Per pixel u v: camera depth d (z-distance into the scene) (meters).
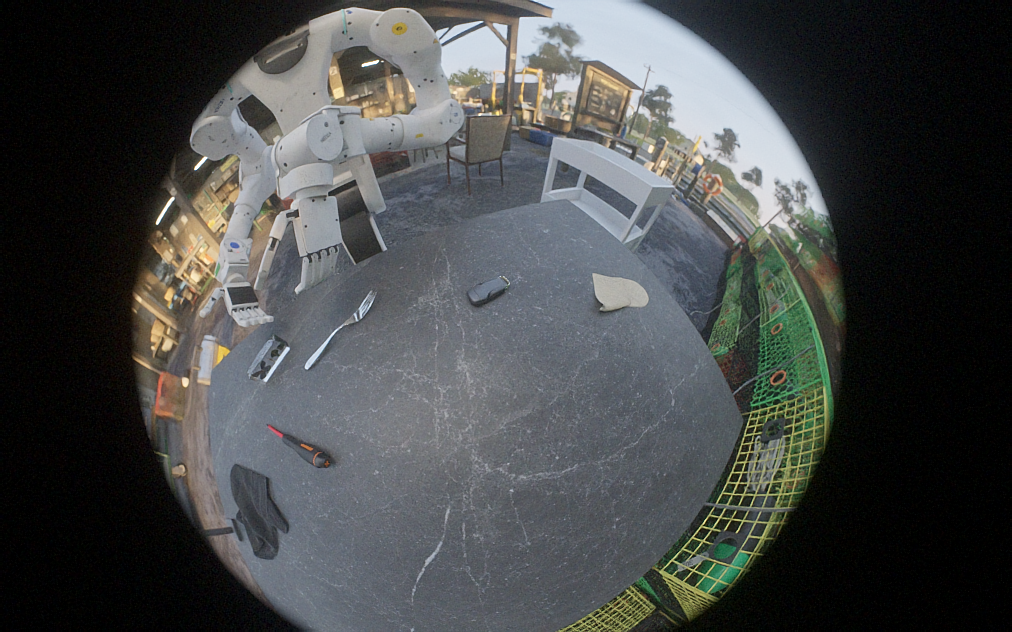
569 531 0.170
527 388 0.270
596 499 0.191
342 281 0.359
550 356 0.293
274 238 0.148
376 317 0.319
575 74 10.825
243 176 0.188
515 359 0.290
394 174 2.436
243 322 0.196
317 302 0.334
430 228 1.646
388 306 0.330
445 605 0.100
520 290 0.349
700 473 0.177
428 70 0.192
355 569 0.114
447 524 0.179
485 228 0.433
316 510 0.156
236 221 0.209
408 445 0.229
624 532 0.156
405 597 0.100
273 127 1.554
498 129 1.374
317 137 0.126
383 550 0.145
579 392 0.267
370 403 0.252
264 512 0.108
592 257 0.400
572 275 0.371
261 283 0.162
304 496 0.163
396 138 0.259
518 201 1.904
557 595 0.109
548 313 0.328
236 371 0.241
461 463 0.221
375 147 0.241
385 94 2.804
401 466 0.214
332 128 0.140
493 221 0.448
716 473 0.166
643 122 33.505
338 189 0.349
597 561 0.136
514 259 0.385
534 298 0.342
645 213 2.106
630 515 0.169
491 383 0.273
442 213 1.767
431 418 0.248
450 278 0.359
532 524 0.180
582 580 0.120
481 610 0.097
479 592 0.119
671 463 0.200
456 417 0.250
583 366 0.285
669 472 0.193
